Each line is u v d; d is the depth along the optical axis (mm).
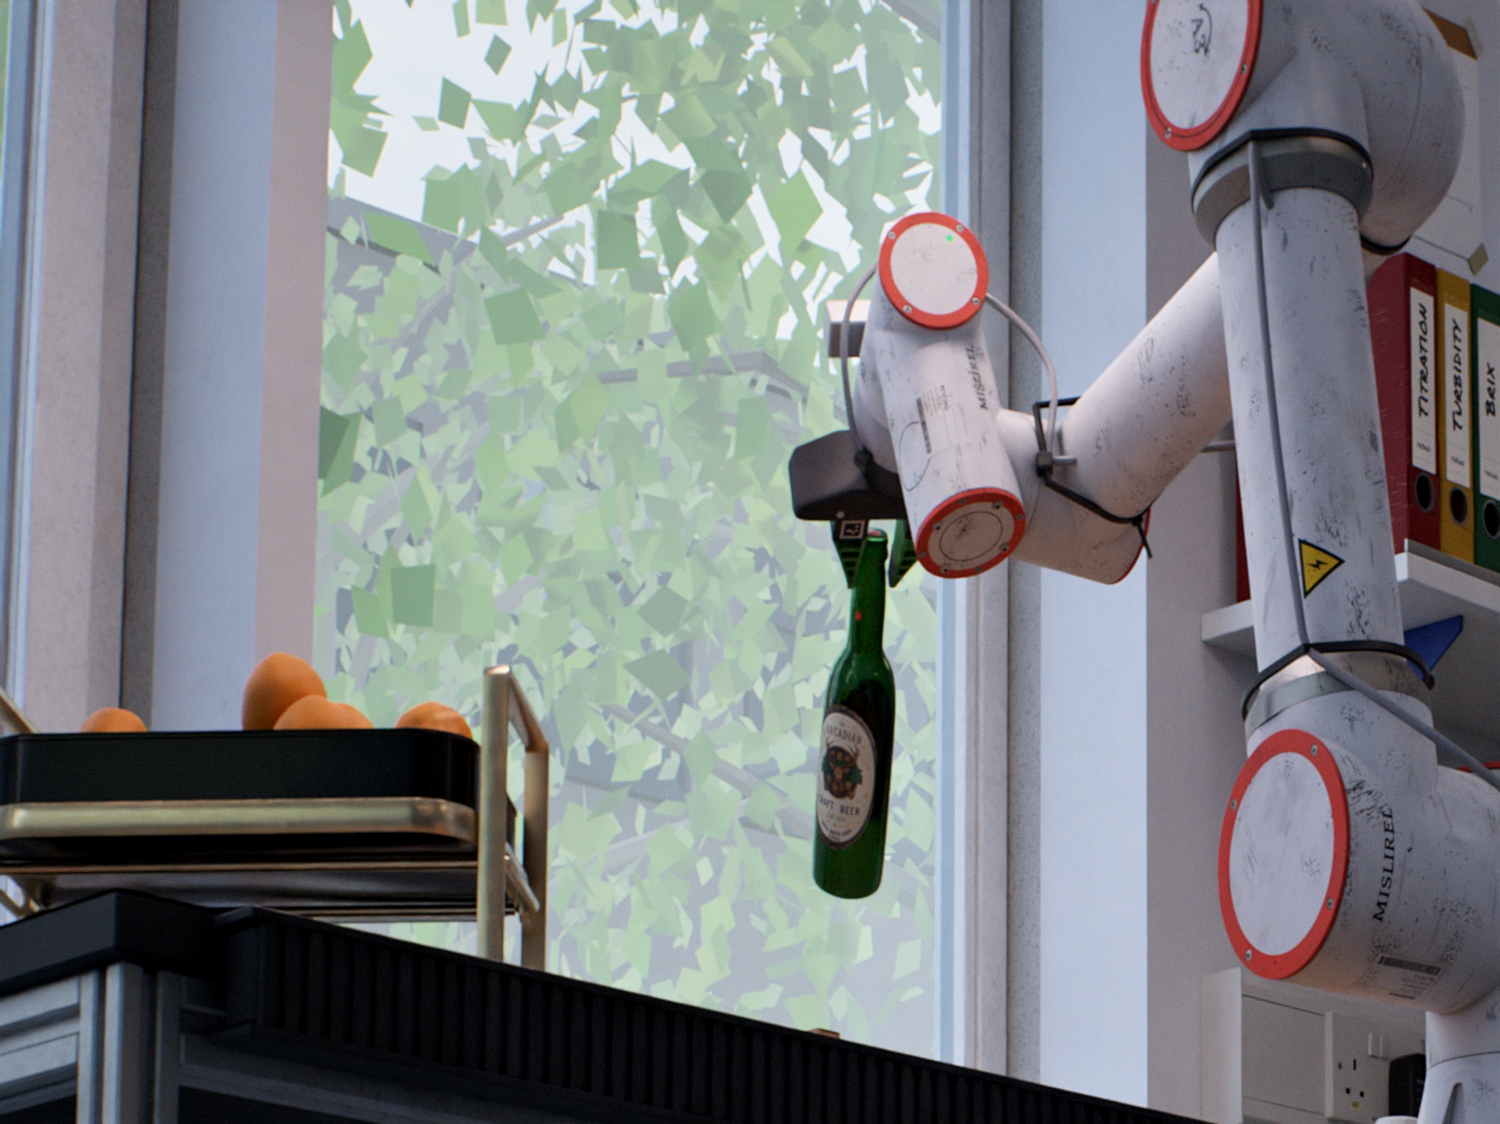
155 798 2890
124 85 3780
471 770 2924
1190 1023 4424
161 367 3734
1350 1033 4512
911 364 3071
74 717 3657
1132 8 4540
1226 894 2669
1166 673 4449
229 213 3688
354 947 1930
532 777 3105
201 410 3685
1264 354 2675
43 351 3667
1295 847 2625
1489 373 4487
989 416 3063
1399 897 2623
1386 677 2651
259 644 3599
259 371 3632
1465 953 2671
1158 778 4424
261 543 3610
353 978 1928
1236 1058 4396
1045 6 4629
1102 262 4530
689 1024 2080
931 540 3050
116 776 2892
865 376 3141
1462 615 4423
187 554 3676
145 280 3767
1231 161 2736
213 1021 1923
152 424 3734
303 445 3653
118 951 1870
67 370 3684
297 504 3642
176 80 3768
